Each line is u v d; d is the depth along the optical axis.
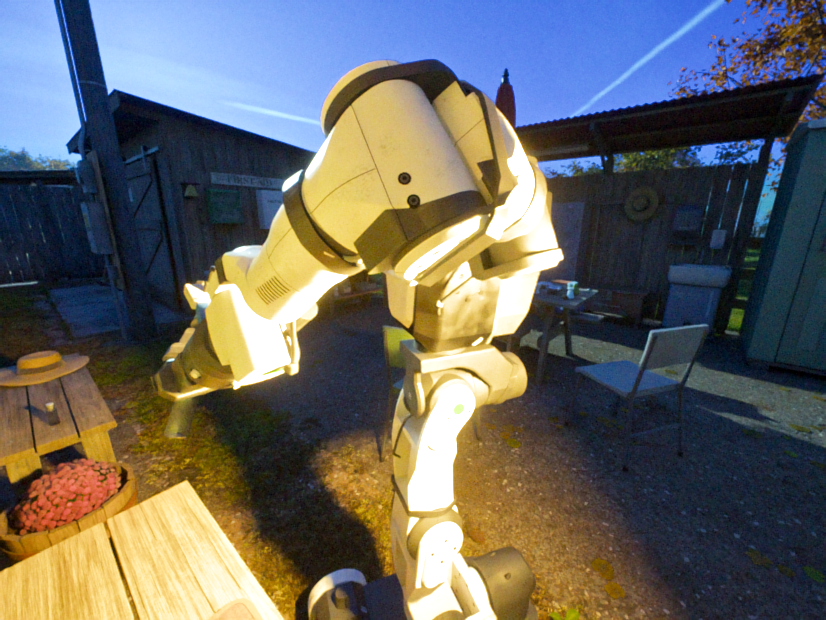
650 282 4.588
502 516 1.597
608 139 4.229
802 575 1.340
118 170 3.477
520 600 0.974
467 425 2.306
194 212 3.693
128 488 1.334
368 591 1.110
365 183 0.201
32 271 7.092
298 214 0.223
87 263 7.707
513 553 1.046
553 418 2.389
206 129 4.544
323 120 0.232
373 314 5.010
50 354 2.008
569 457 1.998
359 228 0.215
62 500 1.186
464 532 1.513
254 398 2.601
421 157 0.203
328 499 1.682
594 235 4.918
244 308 0.359
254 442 2.106
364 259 0.222
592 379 2.094
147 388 2.737
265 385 2.838
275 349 0.359
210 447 2.052
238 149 4.882
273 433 2.193
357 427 2.273
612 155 4.671
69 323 4.460
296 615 1.187
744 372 3.164
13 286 6.785
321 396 2.669
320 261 0.239
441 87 0.241
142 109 4.025
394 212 0.200
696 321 4.018
